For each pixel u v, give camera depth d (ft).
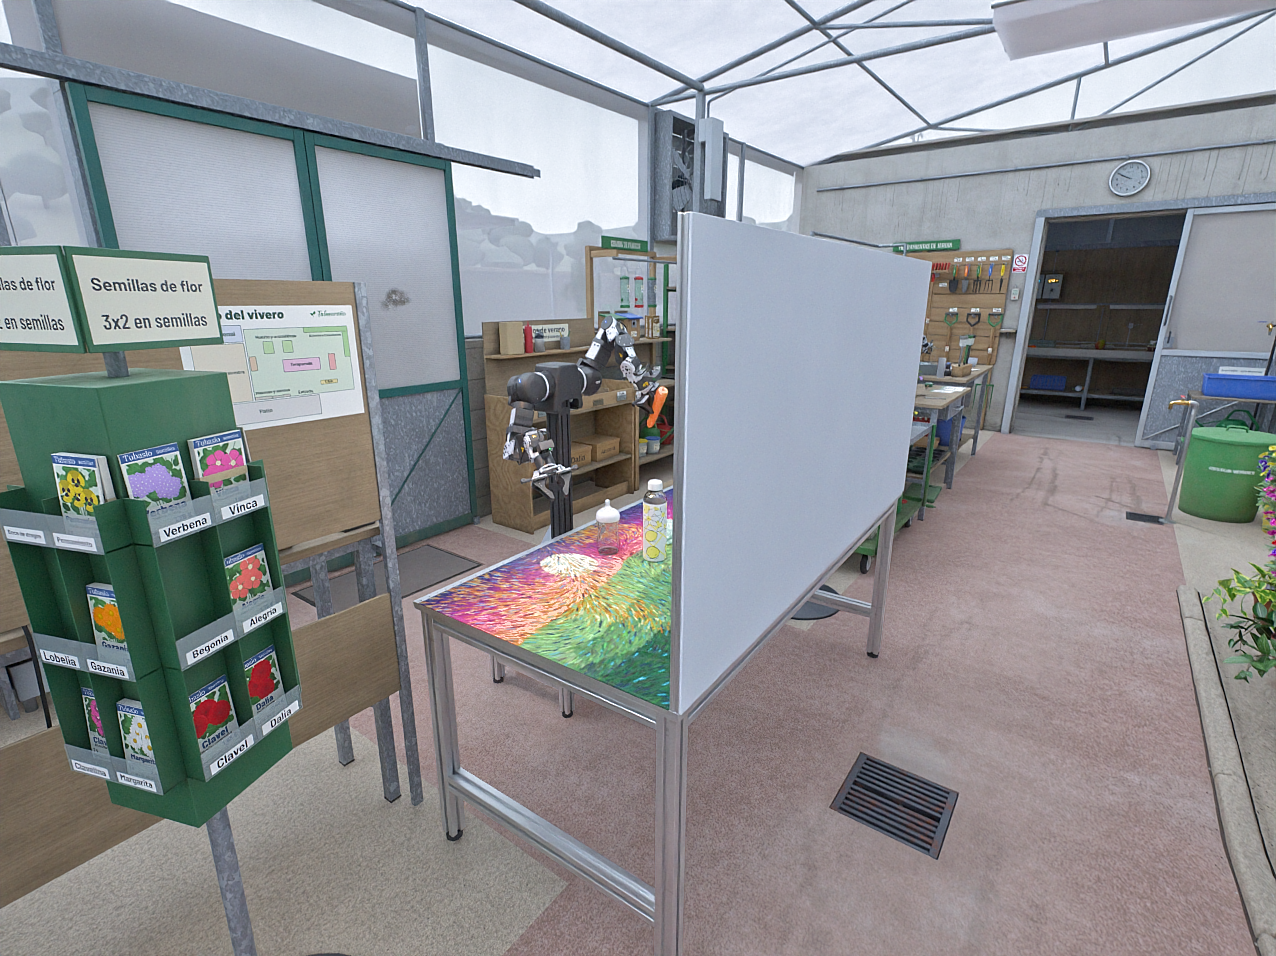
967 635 9.301
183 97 8.529
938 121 22.507
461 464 13.378
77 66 7.674
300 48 10.081
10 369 3.428
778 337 4.063
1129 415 26.501
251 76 9.607
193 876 5.464
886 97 19.497
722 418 3.592
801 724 7.359
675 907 4.271
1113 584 10.969
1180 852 5.707
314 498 4.874
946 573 11.383
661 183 17.629
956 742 7.073
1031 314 22.019
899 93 19.348
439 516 13.139
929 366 16.830
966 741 7.090
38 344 2.506
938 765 6.726
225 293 4.172
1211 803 6.258
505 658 4.690
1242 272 18.560
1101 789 6.423
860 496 6.394
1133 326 27.956
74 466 2.577
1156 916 5.121
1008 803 6.235
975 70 18.580
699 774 6.589
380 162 10.930
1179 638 9.245
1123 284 27.847
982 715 7.529
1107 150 19.825
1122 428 23.899
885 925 5.025
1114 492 16.103
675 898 4.248
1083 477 17.438
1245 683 8.157
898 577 11.217
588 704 7.717
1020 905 5.201
